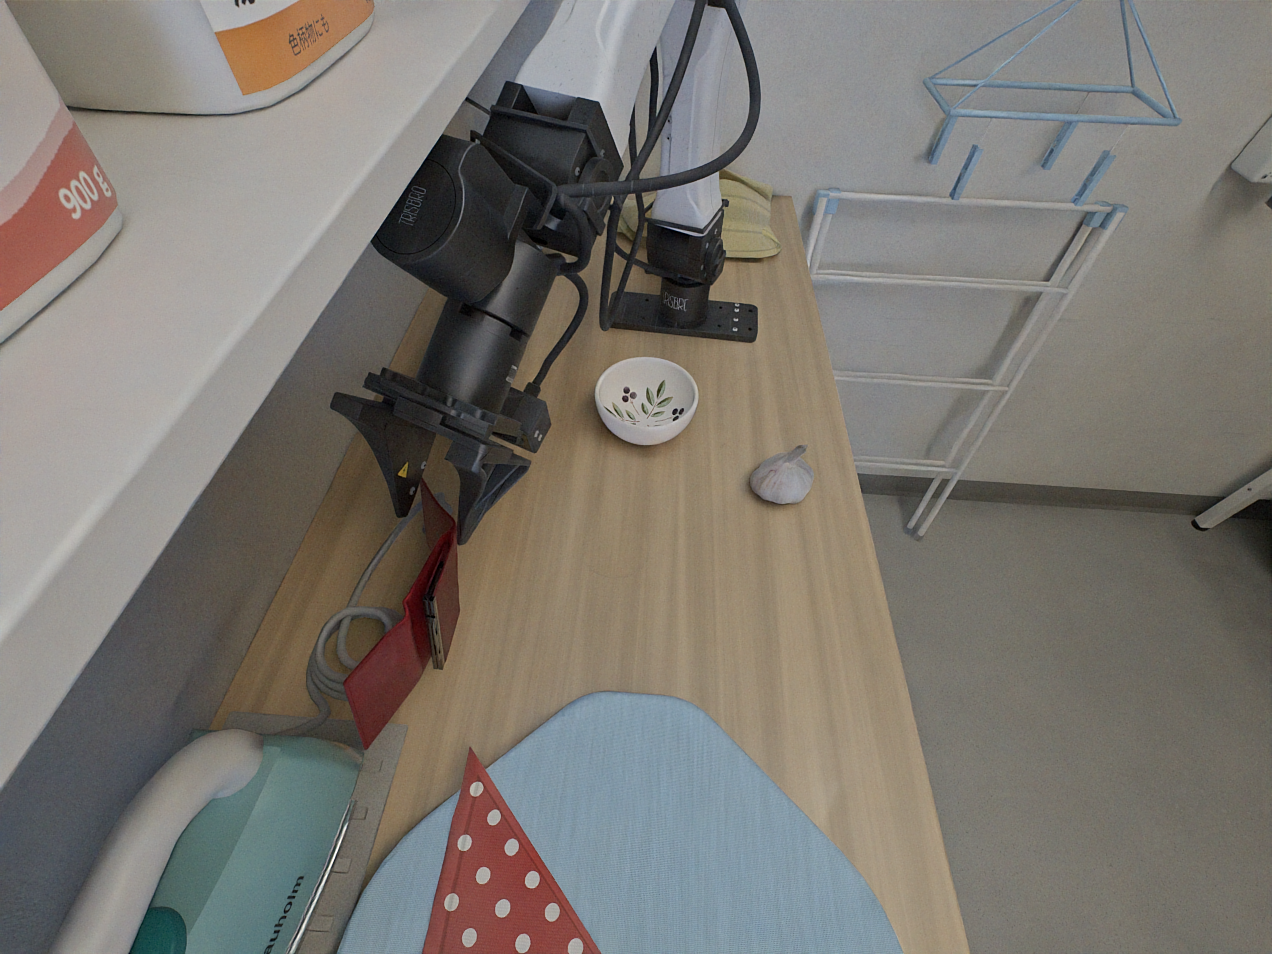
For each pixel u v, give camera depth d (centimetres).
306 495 52.6
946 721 124.1
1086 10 75.3
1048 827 112.0
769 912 33.4
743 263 82.1
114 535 10.1
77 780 32.4
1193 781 117.7
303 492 52.1
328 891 35.6
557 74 32.7
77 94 19.6
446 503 53.1
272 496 47.8
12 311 12.3
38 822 30.4
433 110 22.7
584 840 35.4
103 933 24.5
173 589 38.2
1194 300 108.0
